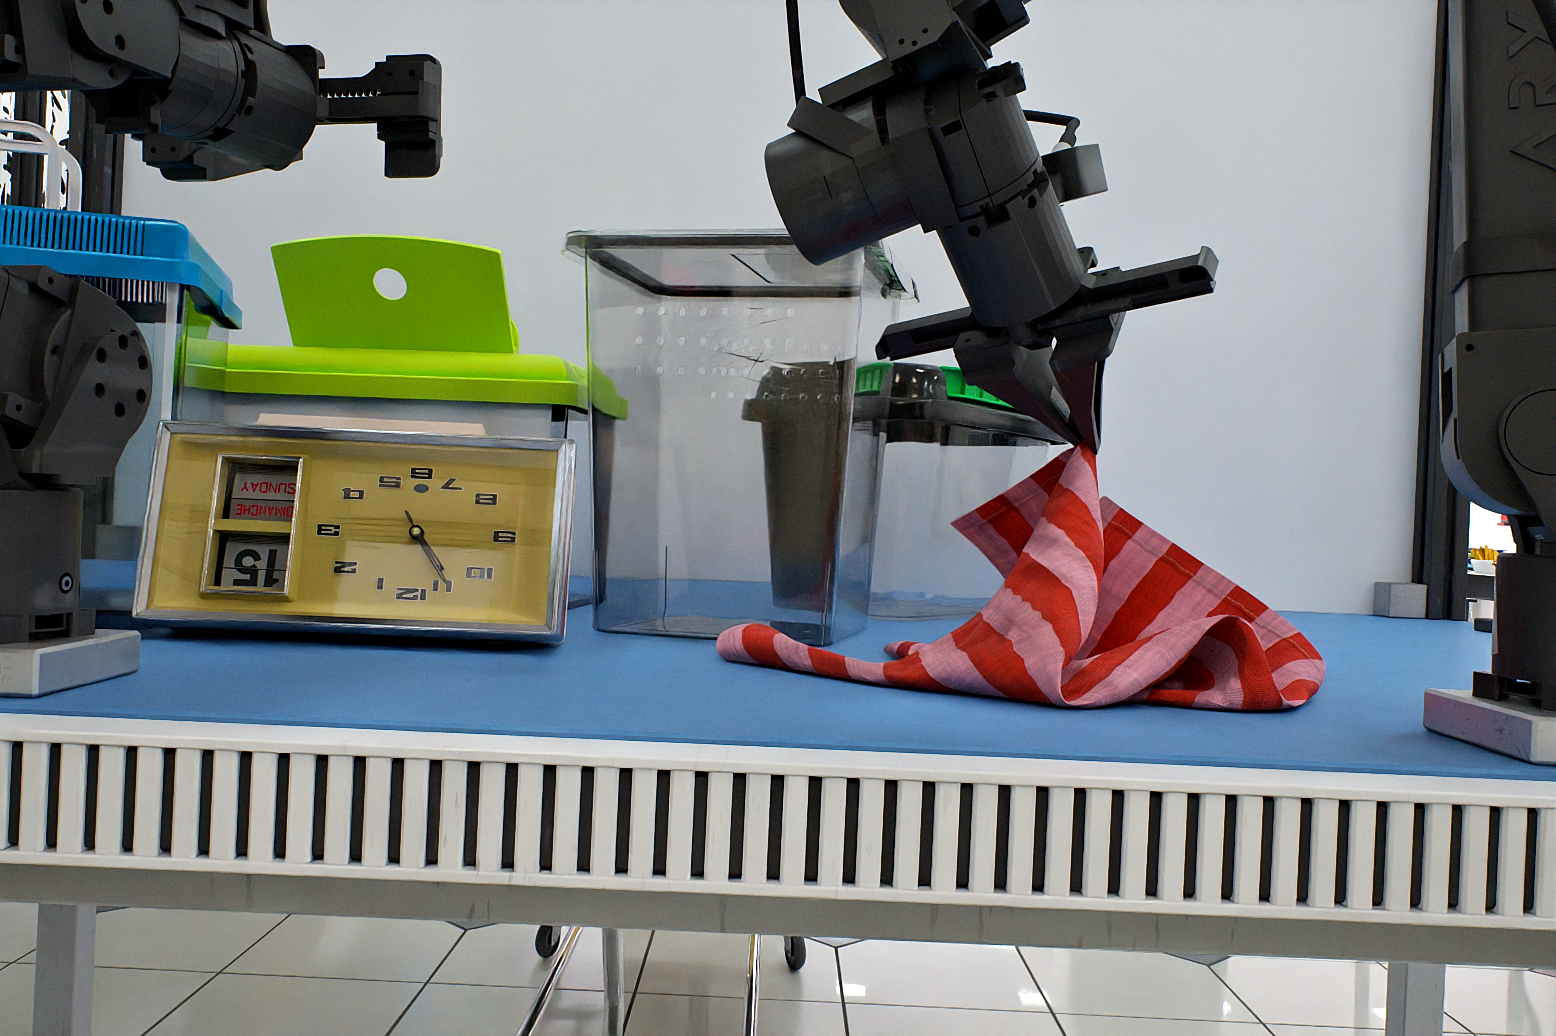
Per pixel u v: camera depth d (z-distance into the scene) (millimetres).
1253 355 1435
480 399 952
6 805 441
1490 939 483
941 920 482
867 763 446
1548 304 508
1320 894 442
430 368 966
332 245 976
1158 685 659
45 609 510
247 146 648
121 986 2488
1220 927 482
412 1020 2389
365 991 2519
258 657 633
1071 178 671
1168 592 713
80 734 439
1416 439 1436
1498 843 446
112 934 2774
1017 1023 2506
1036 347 657
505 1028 2372
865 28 601
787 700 568
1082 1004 2622
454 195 1430
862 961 2817
